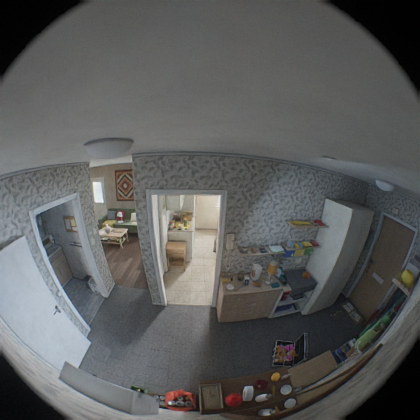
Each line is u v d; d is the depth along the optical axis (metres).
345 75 0.073
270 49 0.090
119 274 3.087
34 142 0.265
